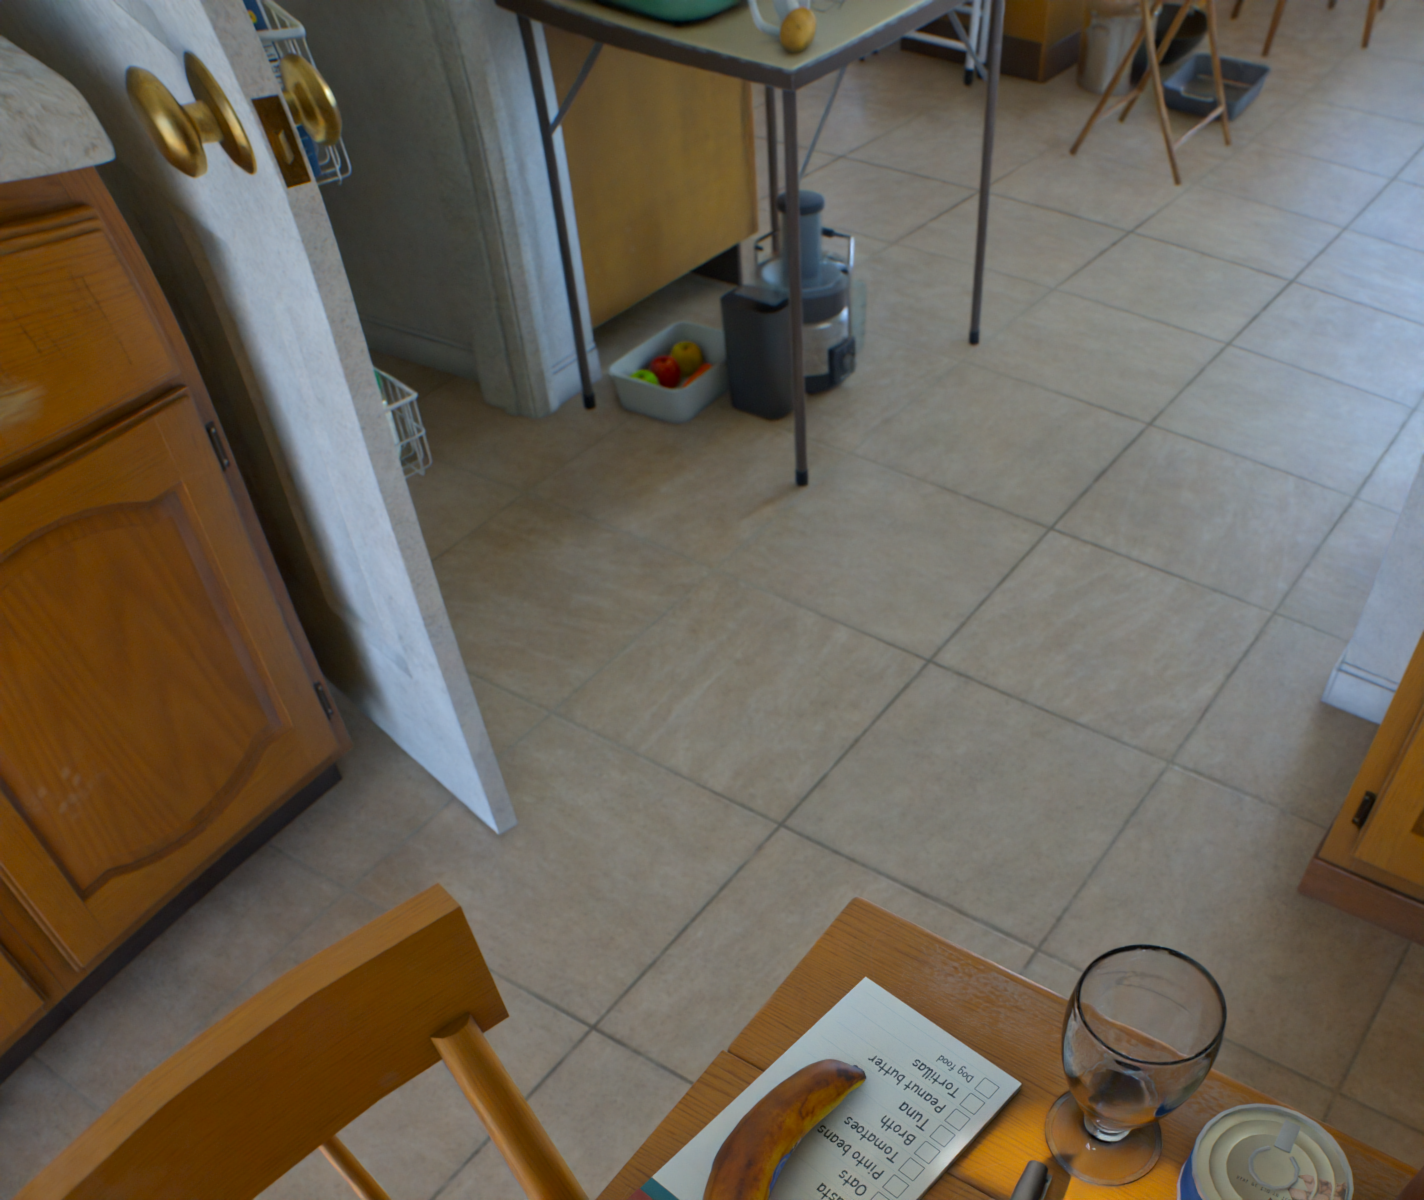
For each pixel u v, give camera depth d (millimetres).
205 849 1596
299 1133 537
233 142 1047
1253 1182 650
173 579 1363
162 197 1265
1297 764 1947
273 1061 499
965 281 2830
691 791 1883
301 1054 510
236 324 1364
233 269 1259
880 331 2677
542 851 1808
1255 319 2780
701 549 2215
